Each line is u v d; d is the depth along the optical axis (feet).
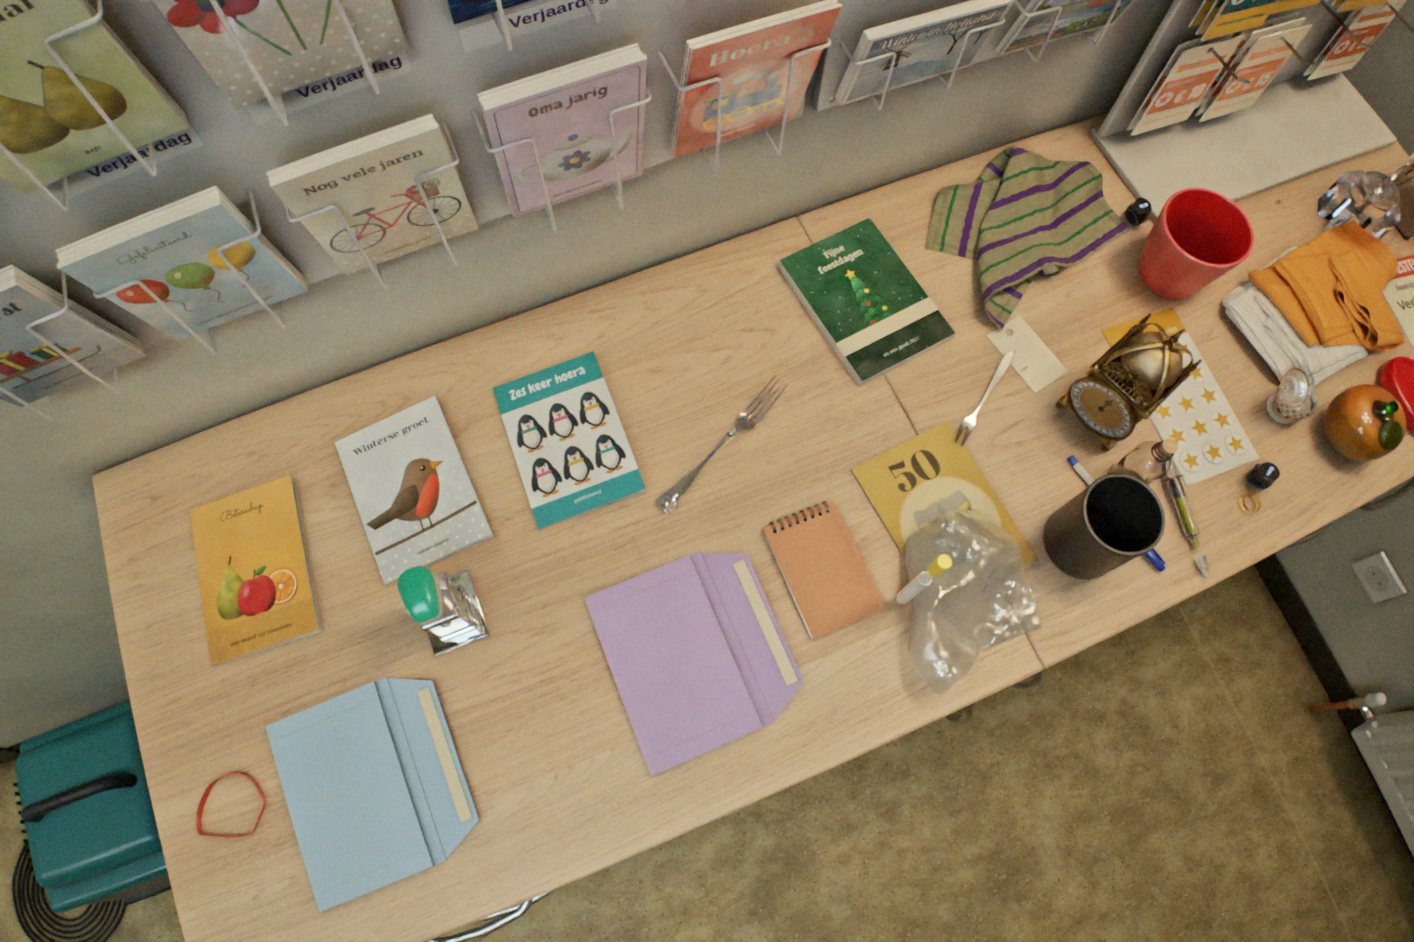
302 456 2.941
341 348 2.916
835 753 2.596
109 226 1.987
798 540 2.805
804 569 2.774
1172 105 3.180
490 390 3.030
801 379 3.045
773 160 2.944
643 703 2.633
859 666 2.689
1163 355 2.554
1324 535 5.046
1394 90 3.579
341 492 2.894
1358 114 3.480
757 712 2.636
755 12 2.241
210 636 2.707
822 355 3.079
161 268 2.004
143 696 2.645
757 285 3.183
